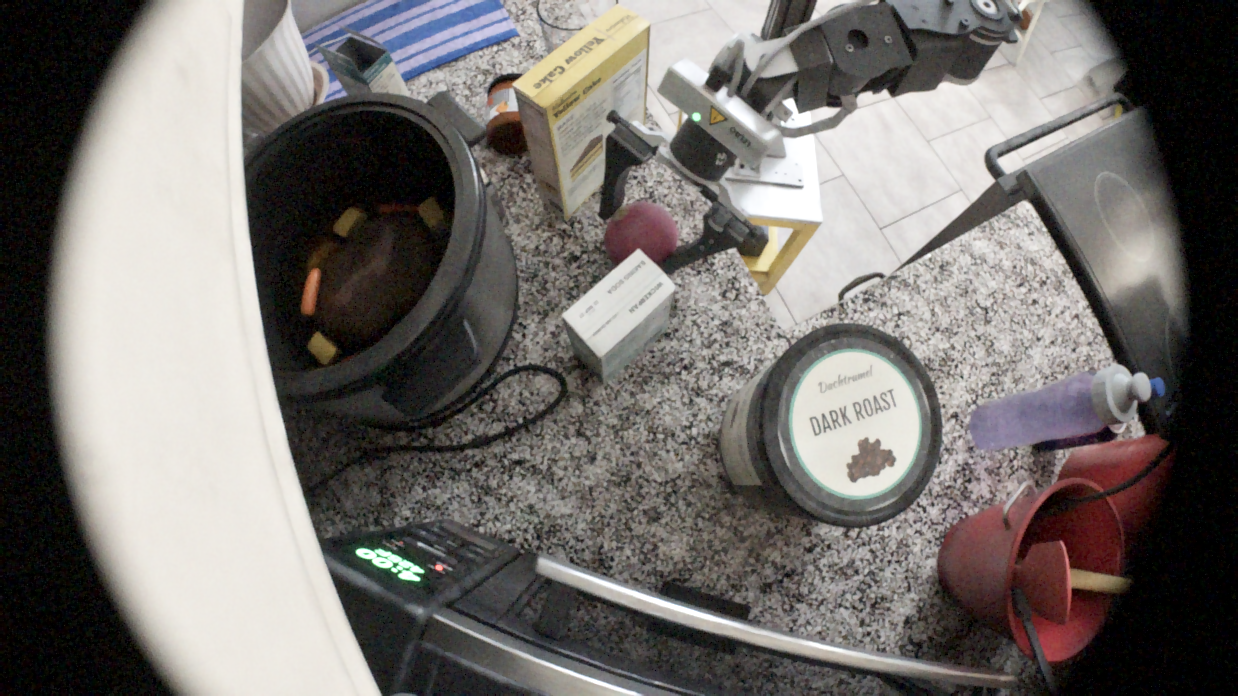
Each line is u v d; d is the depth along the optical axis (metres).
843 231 1.564
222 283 0.112
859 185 1.618
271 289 0.436
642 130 0.436
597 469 0.490
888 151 1.664
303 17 0.665
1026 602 0.338
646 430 0.501
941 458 0.487
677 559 0.464
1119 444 0.401
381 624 0.207
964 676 0.218
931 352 0.521
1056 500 0.353
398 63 0.642
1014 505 0.366
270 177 0.400
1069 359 0.516
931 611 0.438
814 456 0.332
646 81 0.493
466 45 0.649
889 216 1.584
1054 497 0.368
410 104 0.389
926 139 1.688
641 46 0.436
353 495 0.480
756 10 1.873
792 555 0.463
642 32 0.420
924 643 0.428
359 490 0.481
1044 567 0.244
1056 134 1.734
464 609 0.230
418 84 0.634
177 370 0.083
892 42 0.323
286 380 0.322
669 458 0.493
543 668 0.204
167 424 0.075
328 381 0.322
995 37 0.309
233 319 0.113
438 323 0.347
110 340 0.066
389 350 0.328
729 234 0.442
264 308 0.418
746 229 0.437
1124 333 0.510
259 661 0.069
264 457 0.104
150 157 0.091
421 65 0.639
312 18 0.676
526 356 0.523
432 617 0.210
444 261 0.351
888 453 0.331
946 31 0.308
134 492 0.060
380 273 0.447
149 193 0.088
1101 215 0.565
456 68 0.641
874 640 0.433
